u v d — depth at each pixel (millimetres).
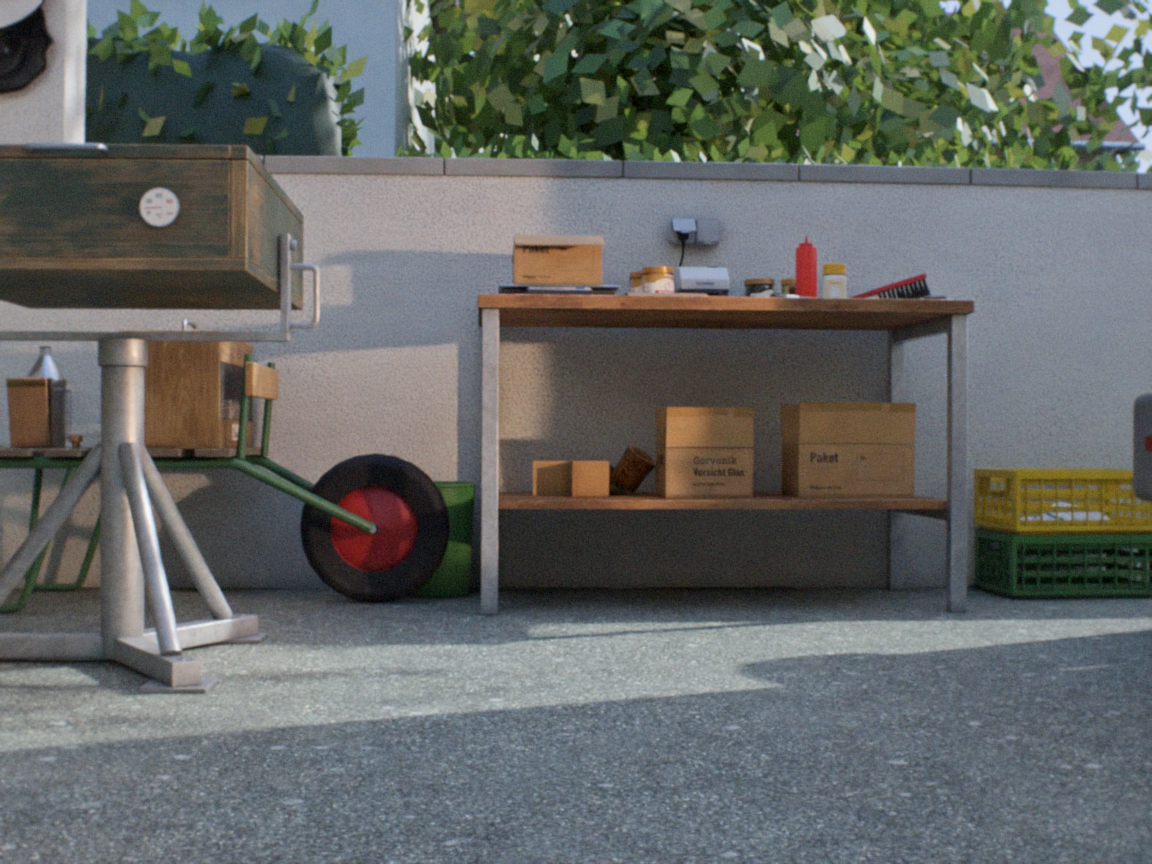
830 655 2794
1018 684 2458
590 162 4021
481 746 1959
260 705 2246
